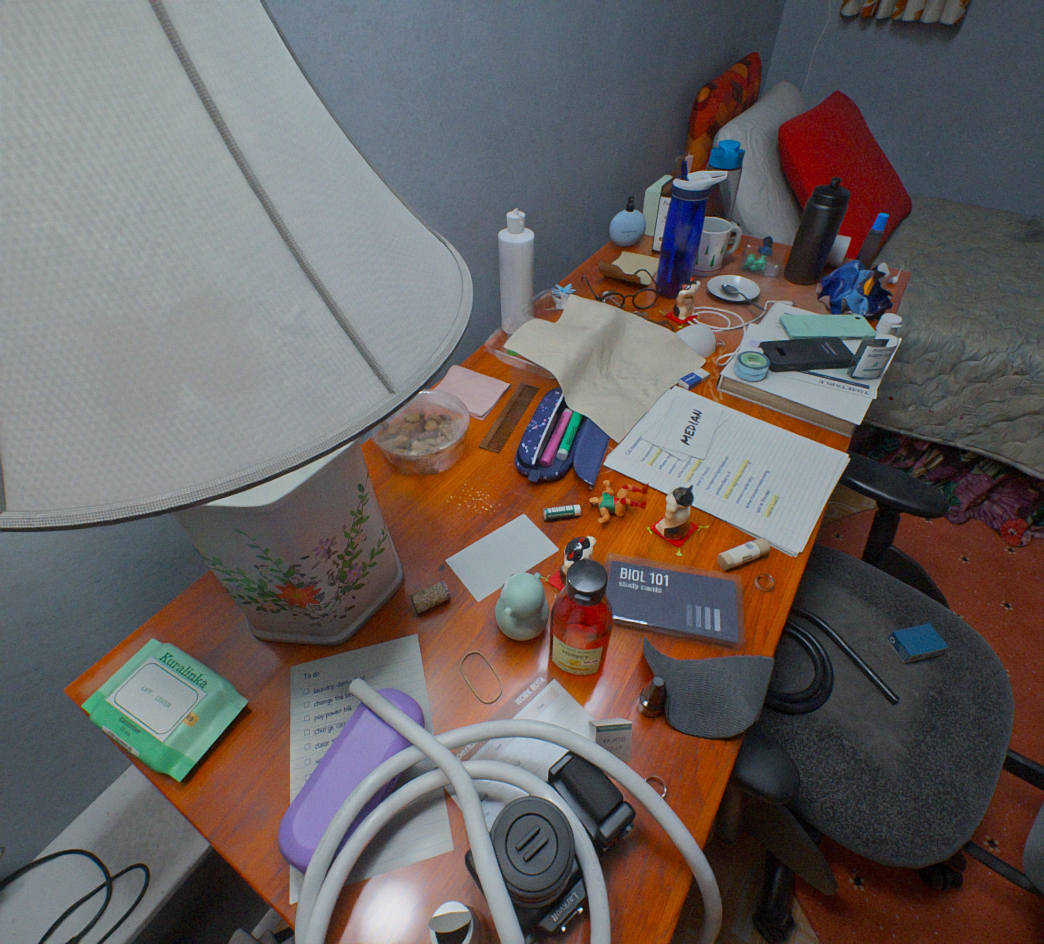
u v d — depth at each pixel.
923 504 0.979
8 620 0.615
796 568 0.689
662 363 0.981
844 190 1.055
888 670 0.919
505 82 0.951
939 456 1.662
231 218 0.287
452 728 0.564
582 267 1.243
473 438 0.861
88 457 0.279
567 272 1.421
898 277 1.188
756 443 0.836
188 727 0.543
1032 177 1.974
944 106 1.986
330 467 0.490
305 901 0.435
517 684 0.594
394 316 0.353
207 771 0.540
